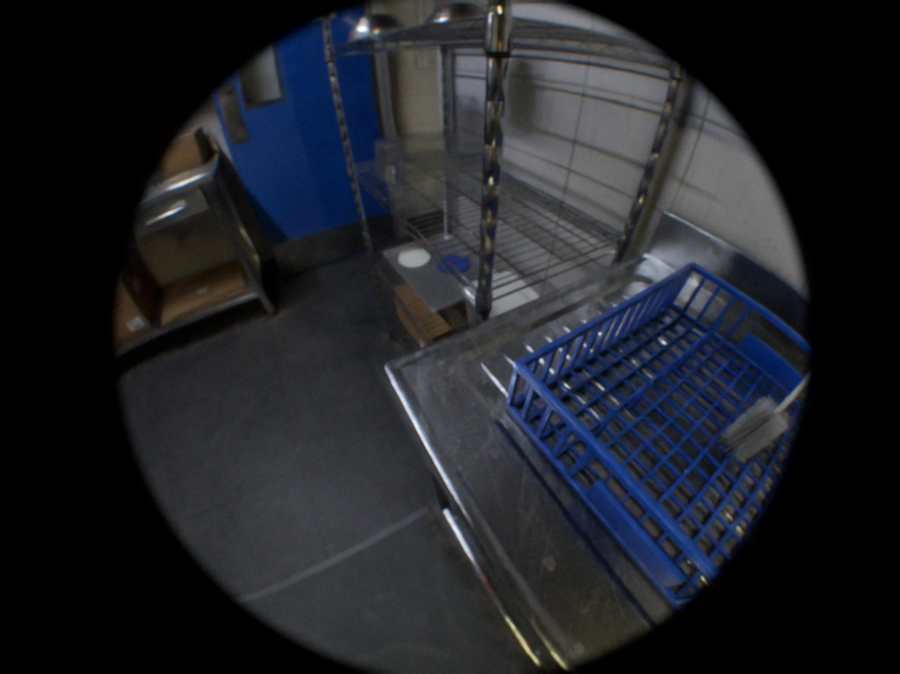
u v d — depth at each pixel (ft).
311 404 4.647
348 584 3.041
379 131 6.171
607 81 1.907
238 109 4.480
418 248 4.439
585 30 1.023
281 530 3.398
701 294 1.860
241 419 4.433
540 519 1.008
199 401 4.627
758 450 1.034
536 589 0.862
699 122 1.532
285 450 4.120
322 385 4.894
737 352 1.492
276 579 3.012
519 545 0.953
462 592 3.018
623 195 2.216
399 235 8.062
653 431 1.247
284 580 3.010
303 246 6.773
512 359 1.513
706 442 1.198
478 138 3.440
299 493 3.722
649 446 1.164
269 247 6.373
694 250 1.867
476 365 1.501
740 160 1.425
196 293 5.452
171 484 3.639
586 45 1.811
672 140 1.733
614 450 1.196
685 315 1.693
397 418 4.493
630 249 2.355
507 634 2.725
